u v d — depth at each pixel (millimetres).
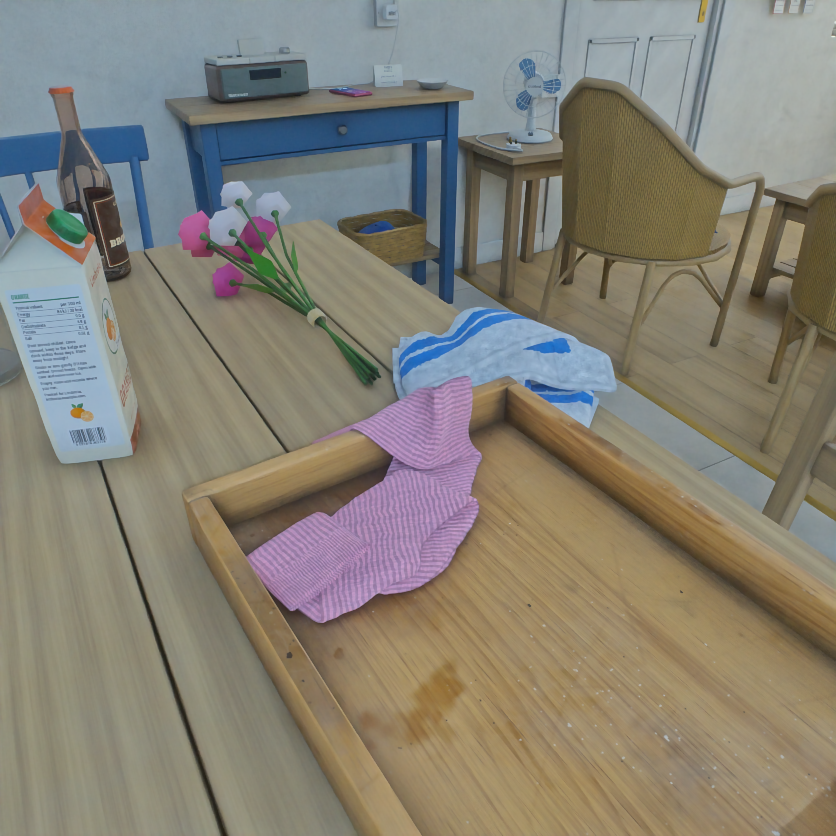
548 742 390
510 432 649
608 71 2976
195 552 534
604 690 418
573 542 526
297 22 2268
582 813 357
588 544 524
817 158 3894
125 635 467
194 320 885
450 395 591
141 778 384
